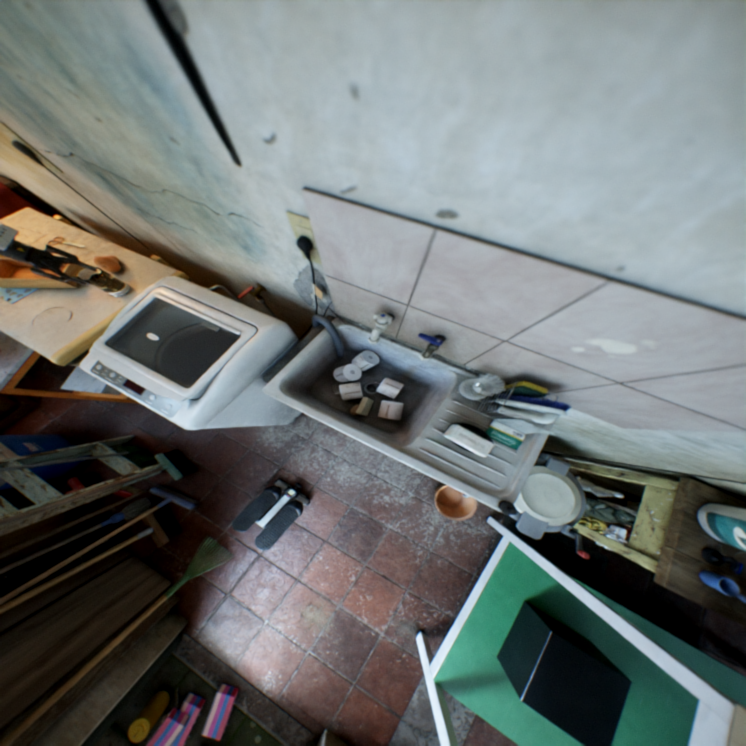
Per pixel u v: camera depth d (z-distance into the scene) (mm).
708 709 431
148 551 1208
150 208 635
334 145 265
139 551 1209
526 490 762
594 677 758
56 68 339
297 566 1176
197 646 1062
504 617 922
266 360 678
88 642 839
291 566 1177
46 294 768
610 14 131
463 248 305
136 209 684
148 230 807
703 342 278
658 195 188
